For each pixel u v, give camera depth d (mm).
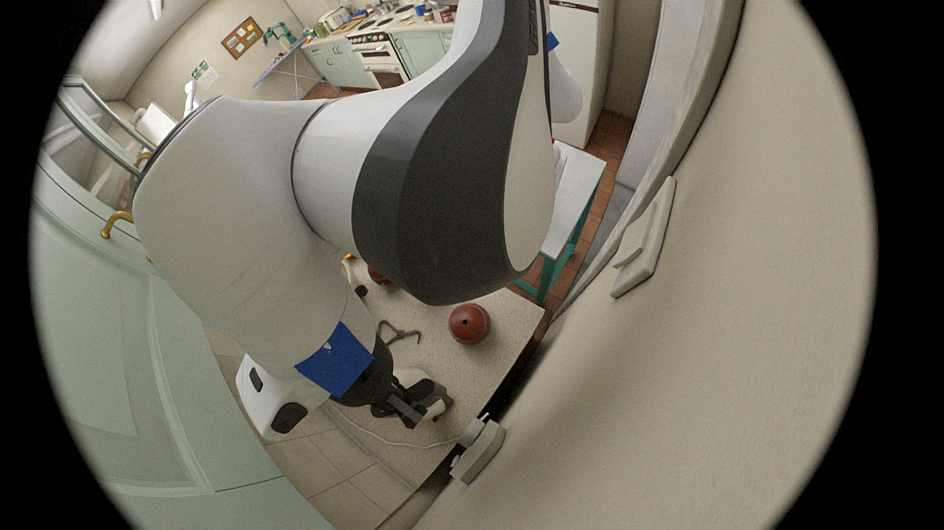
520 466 162
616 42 1232
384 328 714
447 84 74
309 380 132
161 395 96
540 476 112
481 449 312
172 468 54
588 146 1759
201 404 127
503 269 90
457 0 155
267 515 82
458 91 71
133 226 190
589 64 1067
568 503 64
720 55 64
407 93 85
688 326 69
